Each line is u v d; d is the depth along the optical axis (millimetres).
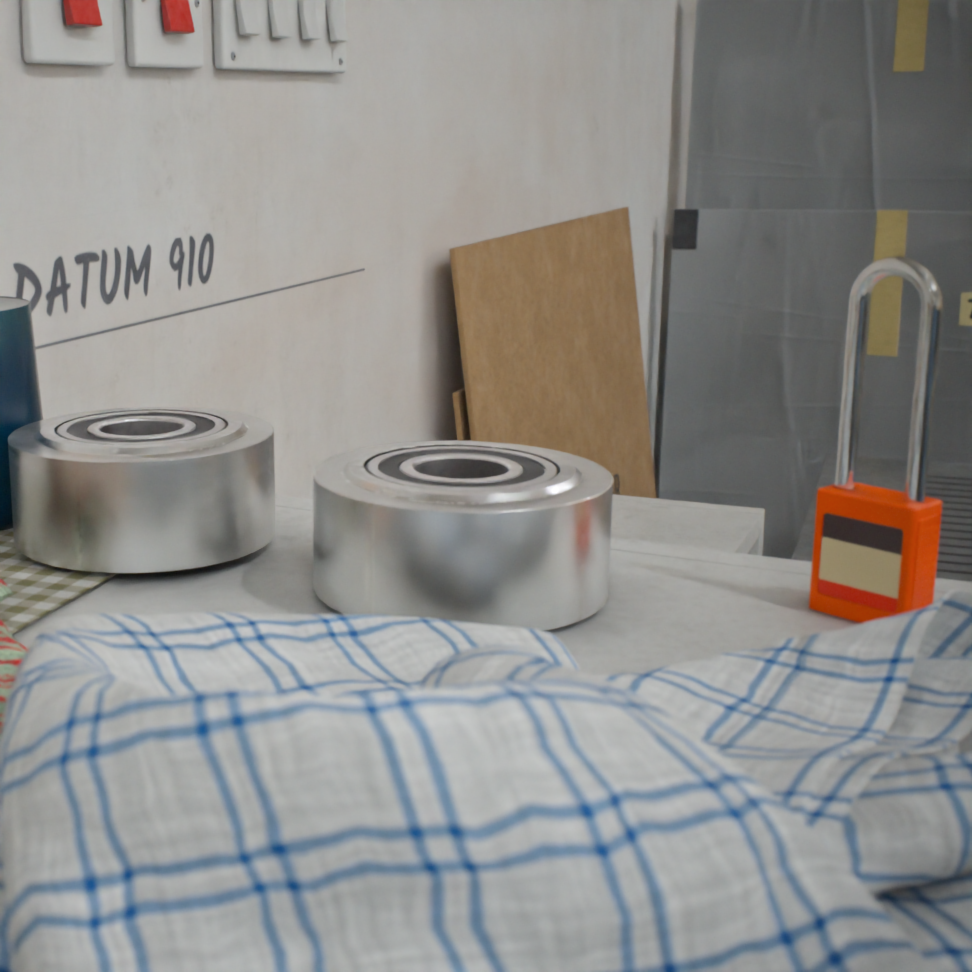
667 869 279
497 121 1586
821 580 533
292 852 282
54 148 903
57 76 900
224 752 284
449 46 1449
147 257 1002
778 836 293
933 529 510
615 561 598
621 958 278
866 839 331
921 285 494
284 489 1215
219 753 284
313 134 1207
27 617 534
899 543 507
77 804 296
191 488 571
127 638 412
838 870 295
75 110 919
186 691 400
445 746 278
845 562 524
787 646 442
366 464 559
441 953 280
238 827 285
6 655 478
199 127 1050
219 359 1102
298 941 284
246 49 1077
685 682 422
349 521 521
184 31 984
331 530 532
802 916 286
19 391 643
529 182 1697
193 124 1042
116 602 556
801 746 381
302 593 564
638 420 1973
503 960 279
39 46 864
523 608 508
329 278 1253
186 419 632
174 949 286
